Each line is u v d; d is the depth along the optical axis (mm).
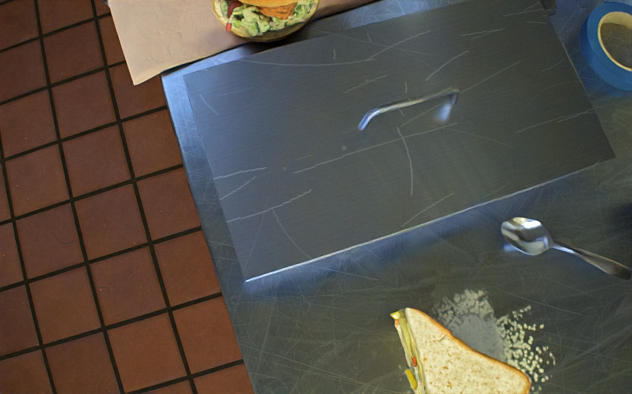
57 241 1469
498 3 576
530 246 577
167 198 1511
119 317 1427
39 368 1383
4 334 1399
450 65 554
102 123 1556
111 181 1516
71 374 1384
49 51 1607
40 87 1577
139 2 628
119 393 1379
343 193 517
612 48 648
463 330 557
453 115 541
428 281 569
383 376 544
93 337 1411
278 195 514
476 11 572
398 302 562
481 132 538
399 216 514
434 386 487
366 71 548
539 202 594
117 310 1431
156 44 614
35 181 1507
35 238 1467
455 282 569
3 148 1527
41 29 1627
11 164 1516
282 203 513
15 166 1515
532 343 556
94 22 1636
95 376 1386
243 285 560
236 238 503
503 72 555
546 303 567
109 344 1410
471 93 548
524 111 545
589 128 544
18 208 1486
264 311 555
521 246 577
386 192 519
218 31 625
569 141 540
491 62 557
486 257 577
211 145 524
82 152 1533
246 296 558
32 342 1399
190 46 619
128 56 616
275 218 509
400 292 565
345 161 525
